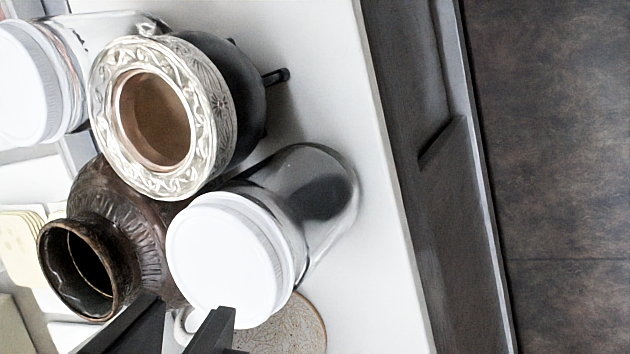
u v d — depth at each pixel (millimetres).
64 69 284
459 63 854
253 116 290
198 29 366
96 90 289
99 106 292
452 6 829
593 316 1081
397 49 675
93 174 334
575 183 1007
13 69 283
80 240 389
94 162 341
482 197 915
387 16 372
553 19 928
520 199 1070
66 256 345
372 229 354
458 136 809
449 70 866
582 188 1004
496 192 1089
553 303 1114
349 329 396
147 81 321
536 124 1004
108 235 313
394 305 367
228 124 270
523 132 1021
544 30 941
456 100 877
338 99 331
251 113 288
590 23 902
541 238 1077
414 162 395
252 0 337
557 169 1014
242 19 345
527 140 1022
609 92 925
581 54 926
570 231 1044
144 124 324
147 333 137
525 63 976
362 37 316
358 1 316
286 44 336
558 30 930
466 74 867
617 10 878
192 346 121
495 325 908
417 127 719
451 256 704
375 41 346
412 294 356
